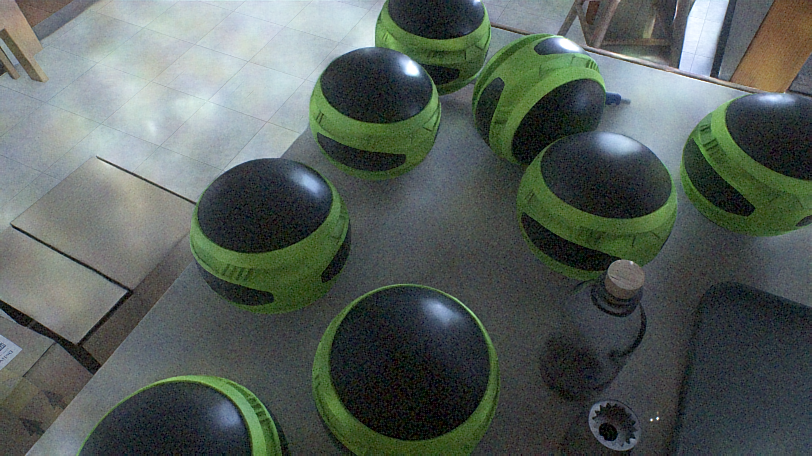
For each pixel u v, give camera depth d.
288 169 0.304
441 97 0.468
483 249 0.375
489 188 0.407
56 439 0.302
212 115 1.795
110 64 1.953
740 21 1.725
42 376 0.978
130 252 1.153
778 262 0.368
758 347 0.327
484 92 0.376
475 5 0.413
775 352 0.326
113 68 1.940
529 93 0.354
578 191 0.301
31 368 0.956
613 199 0.295
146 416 0.222
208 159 1.678
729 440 0.296
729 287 0.340
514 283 0.359
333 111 0.352
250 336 0.337
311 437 0.301
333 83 0.355
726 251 0.373
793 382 0.315
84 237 1.177
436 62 0.409
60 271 1.127
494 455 0.295
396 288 0.269
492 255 0.372
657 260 0.369
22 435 0.981
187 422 0.221
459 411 0.237
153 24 2.096
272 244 0.284
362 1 2.185
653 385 0.318
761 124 0.325
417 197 0.402
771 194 0.327
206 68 1.939
